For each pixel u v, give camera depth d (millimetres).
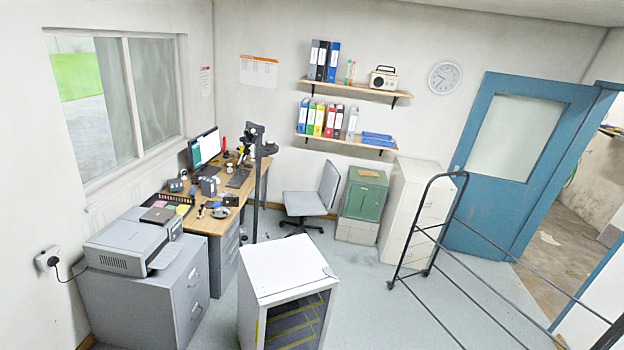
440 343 2280
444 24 2579
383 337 2265
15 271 1367
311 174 3424
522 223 3086
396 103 2933
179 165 2694
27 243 1400
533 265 3321
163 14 2098
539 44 2541
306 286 1566
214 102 3207
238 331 2068
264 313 1464
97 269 1668
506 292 2877
